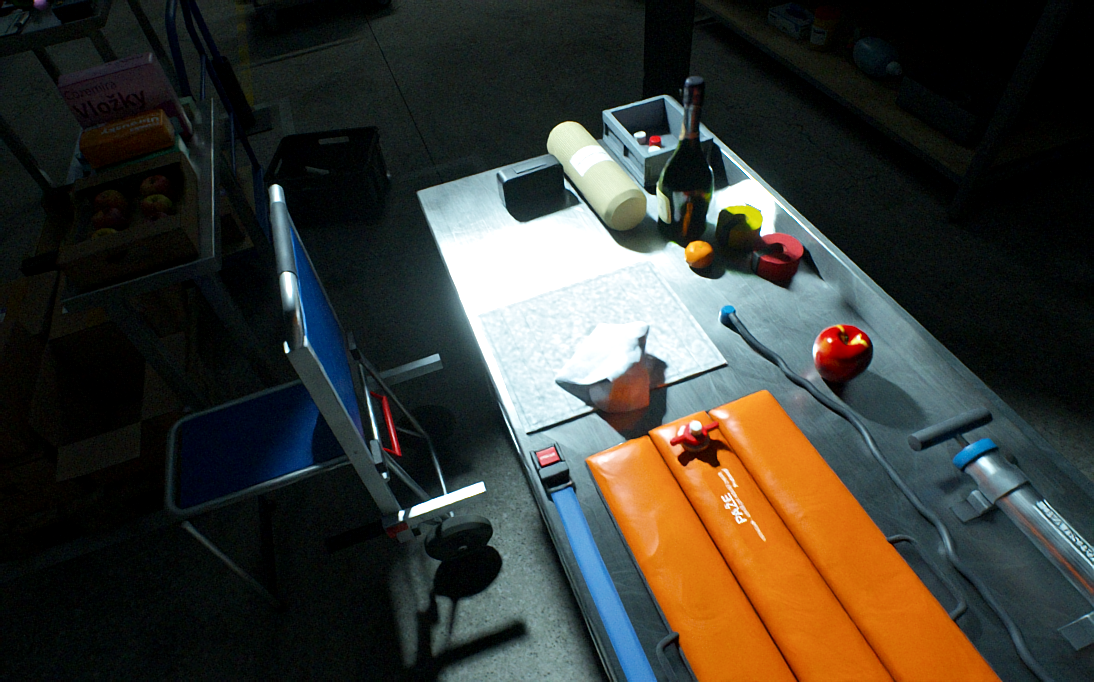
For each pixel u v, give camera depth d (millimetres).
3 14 2306
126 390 1916
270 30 4096
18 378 1615
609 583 783
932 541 775
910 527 790
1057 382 1816
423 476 1832
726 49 3335
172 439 1392
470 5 4086
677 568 763
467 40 3737
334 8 4309
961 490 814
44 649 1608
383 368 2119
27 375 1653
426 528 1725
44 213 2984
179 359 1768
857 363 885
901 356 958
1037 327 1950
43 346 1758
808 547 771
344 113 3307
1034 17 2435
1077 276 2068
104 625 1634
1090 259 2111
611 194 1164
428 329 2215
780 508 808
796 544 772
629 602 766
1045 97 2446
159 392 1691
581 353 981
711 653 698
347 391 1248
